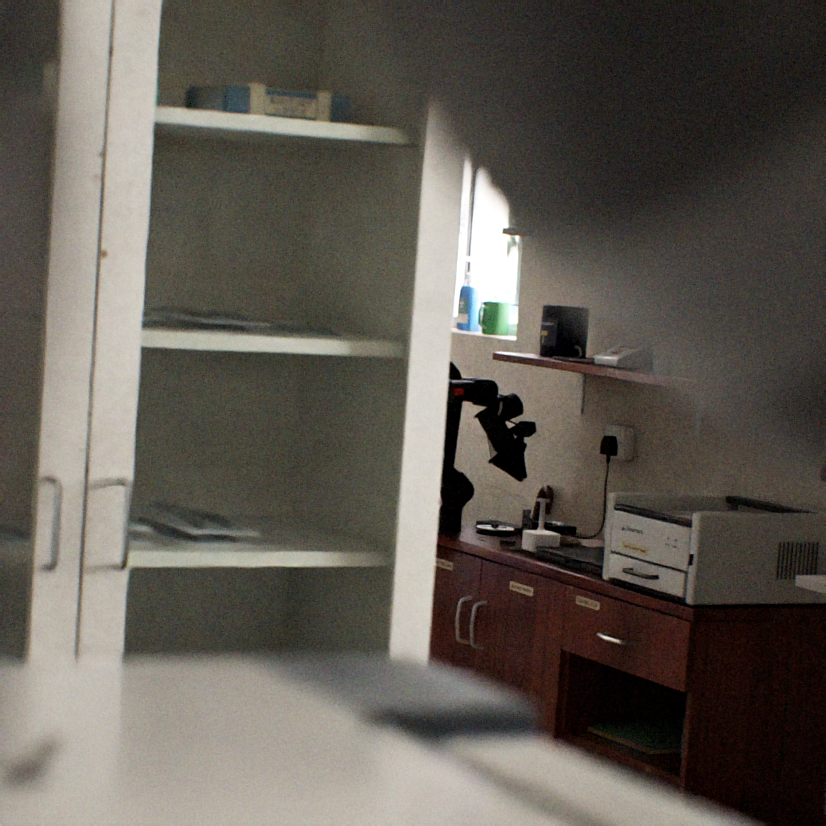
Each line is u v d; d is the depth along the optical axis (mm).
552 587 5472
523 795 718
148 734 768
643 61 302
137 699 823
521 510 6485
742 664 5055
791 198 310
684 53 299
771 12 294
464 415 6776
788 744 5136
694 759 5027
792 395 340
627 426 5998
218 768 726
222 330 2899
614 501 5260
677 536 5036
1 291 198
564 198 327
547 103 315
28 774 699
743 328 331
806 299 322
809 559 5111
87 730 767
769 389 341
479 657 5767
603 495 6120
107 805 670
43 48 208
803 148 305
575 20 302
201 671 883
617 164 316
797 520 5084
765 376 339
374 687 875
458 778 735
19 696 814
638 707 5543
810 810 5185
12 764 712
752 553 5041
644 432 5956
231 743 763
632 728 5415
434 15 321
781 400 342
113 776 706
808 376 334
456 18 317
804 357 331
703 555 4984
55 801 671
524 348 6485
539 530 5716
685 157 310
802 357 331
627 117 309
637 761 5190
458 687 887
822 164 306
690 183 313
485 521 6164
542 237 340
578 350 6020
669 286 331
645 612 5130
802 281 320
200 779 710
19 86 199
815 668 5145
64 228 216
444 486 6018
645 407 5954
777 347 332
